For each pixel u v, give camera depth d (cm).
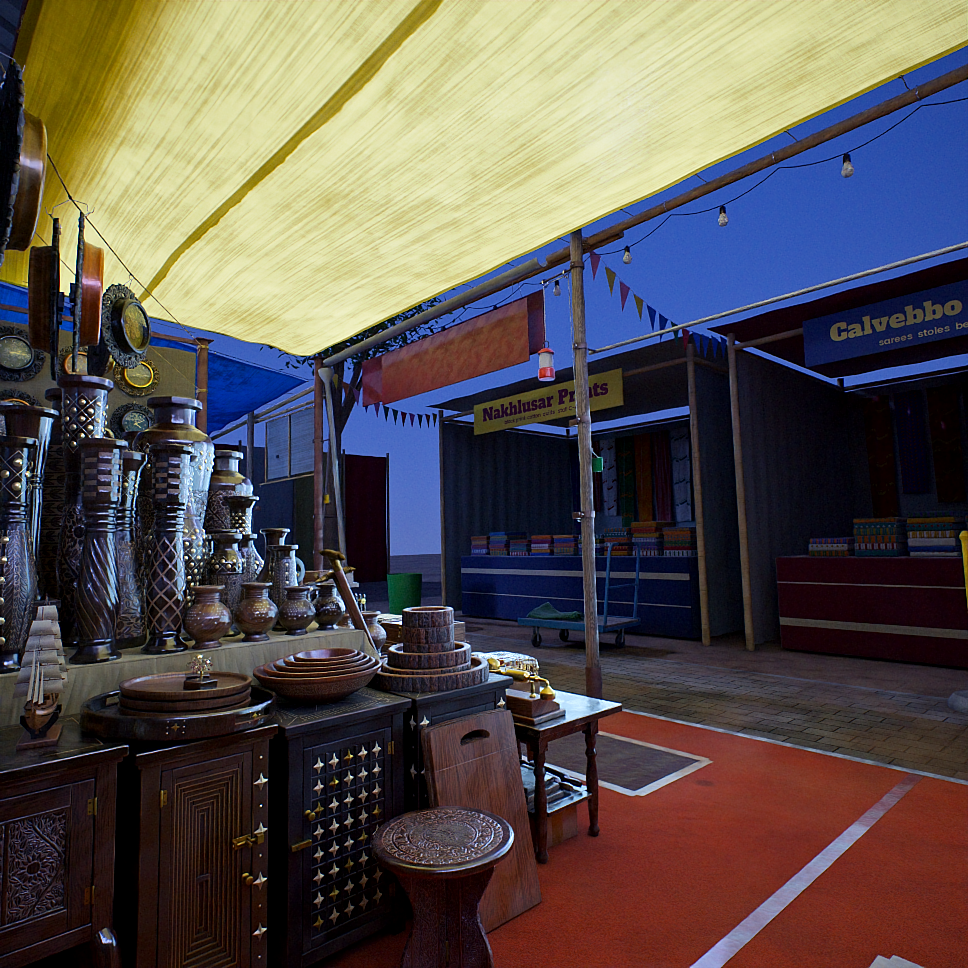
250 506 247.4
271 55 254.9
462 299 477.3
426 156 308.8
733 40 242.0
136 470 188.6
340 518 626.6
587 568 385.0
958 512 475.8
